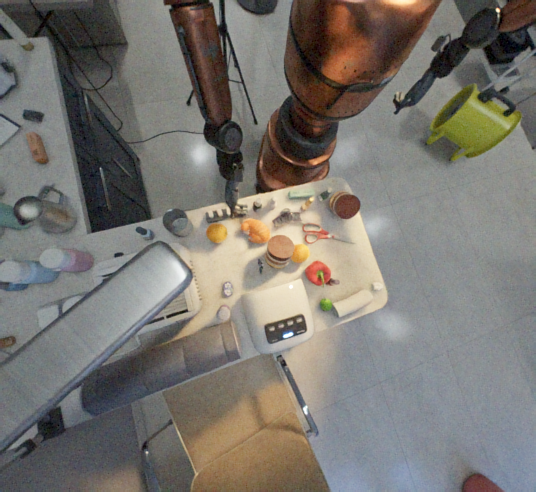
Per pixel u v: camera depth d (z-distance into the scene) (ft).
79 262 1.935
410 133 6.144
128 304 0.571
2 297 1.967
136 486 3.453
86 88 4.907
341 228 2.602
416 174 5.949
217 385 2.969
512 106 4.828
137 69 5.171
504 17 1.545
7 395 0.502
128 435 3.594
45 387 0.515
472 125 5.183
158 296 0.585
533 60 7.489
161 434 4.078
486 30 1.608
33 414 0.505
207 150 5.120
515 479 5.006
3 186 2.111
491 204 6.189
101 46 5.123
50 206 1.893
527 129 6.902
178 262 0.611
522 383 5.430
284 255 2.072
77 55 4.997
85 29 4.679
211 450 2.861
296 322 2.016
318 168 3.884
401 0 1.586
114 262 1.948
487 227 6.037
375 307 2.509
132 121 4.950
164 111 5.108
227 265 2.324
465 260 5.750
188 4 1.042
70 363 0.530
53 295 2.031
